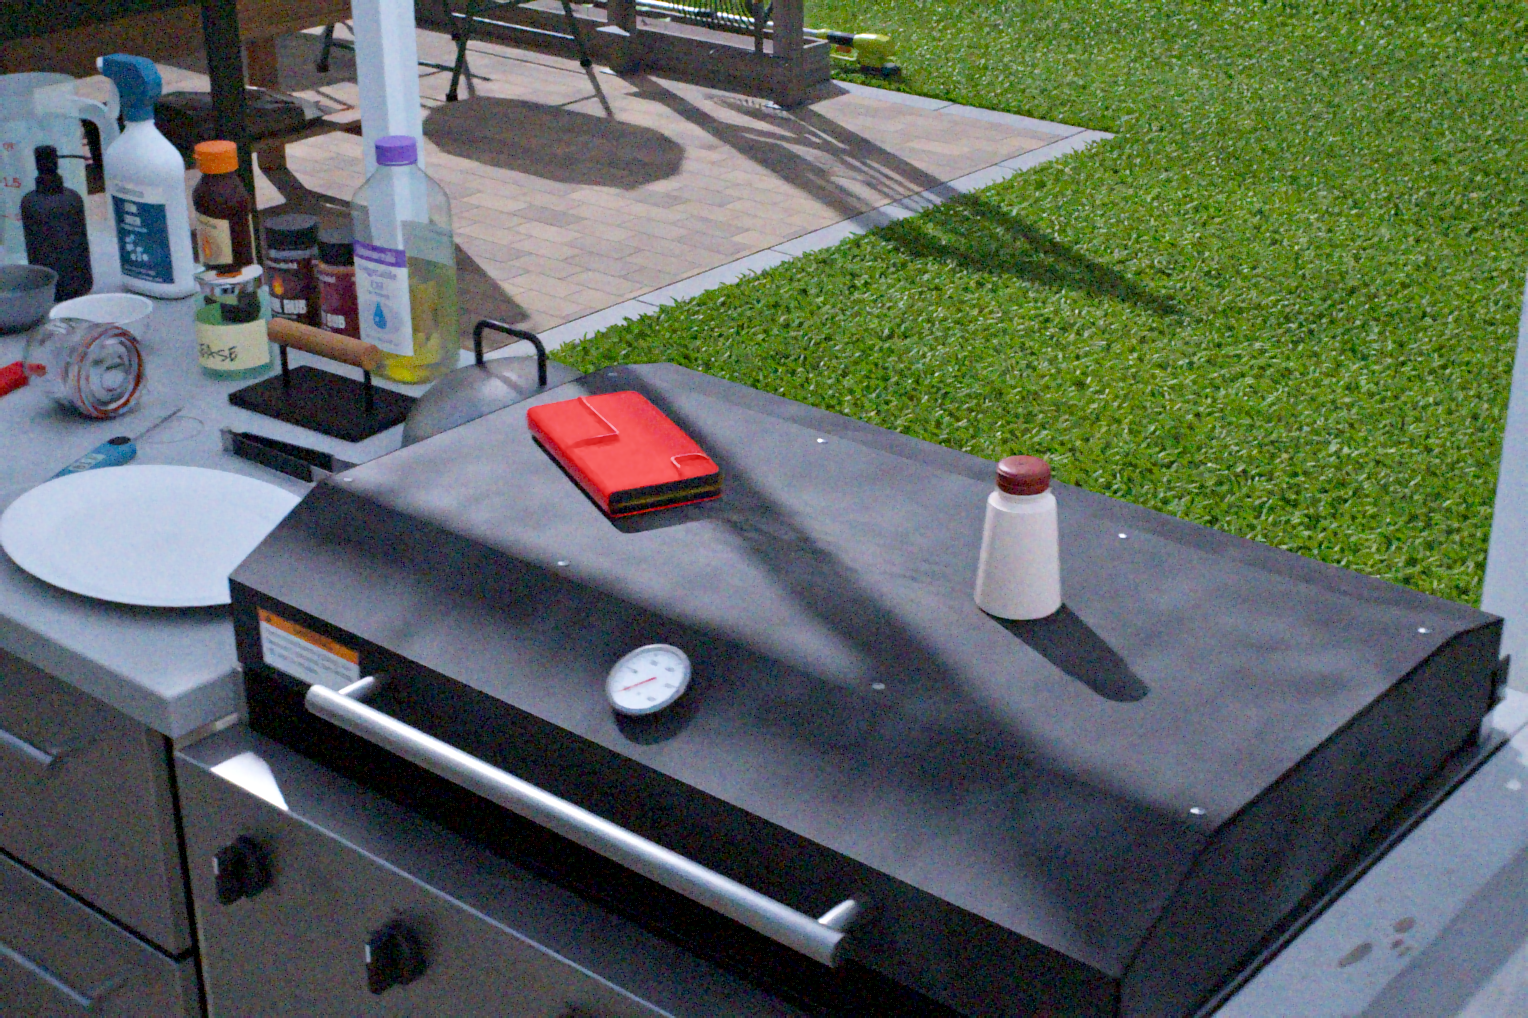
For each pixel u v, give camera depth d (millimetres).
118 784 1945
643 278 5553
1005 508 1600
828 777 1486
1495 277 5468
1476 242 5728
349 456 2250
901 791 1460
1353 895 1543
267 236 2523
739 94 7204
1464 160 6436
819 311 5278
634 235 5870
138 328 2489
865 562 1712
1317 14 8210
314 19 5742
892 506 1804
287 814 1735
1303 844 1480
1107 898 1358
